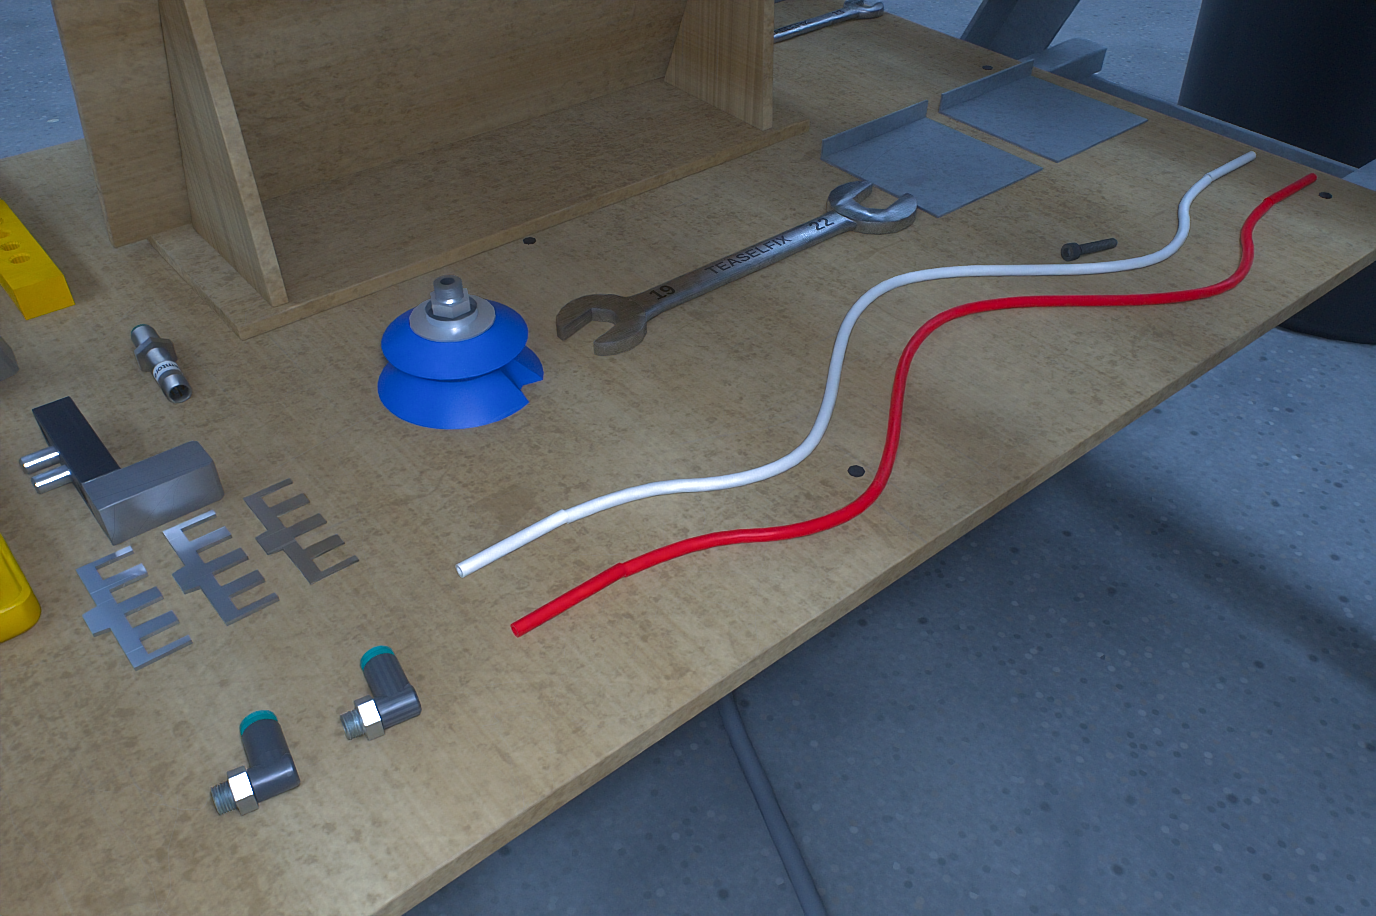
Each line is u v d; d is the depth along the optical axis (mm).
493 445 523
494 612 445
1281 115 1167
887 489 502
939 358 578
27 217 677
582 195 687
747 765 828
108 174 596
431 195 685
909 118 782
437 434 528
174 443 522
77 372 562
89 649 430
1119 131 777
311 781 387
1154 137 774
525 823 384
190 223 656
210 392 551
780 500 496
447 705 412
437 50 668
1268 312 612
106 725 404
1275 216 692
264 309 590
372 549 471
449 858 366
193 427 531
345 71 638
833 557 470
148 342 552
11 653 429
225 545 472
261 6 572
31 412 538
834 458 518
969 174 728
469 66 695
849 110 805
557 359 574
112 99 562
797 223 682
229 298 597
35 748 397
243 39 581
